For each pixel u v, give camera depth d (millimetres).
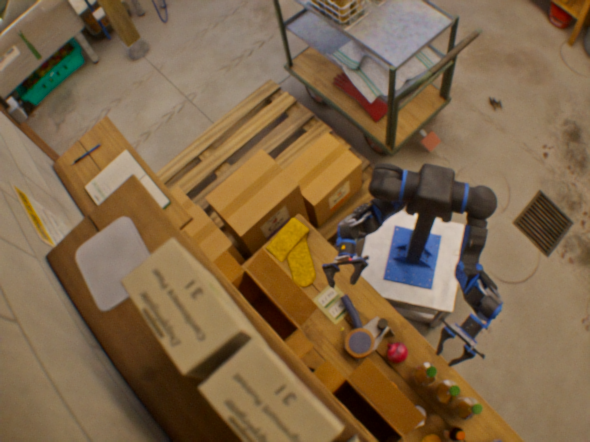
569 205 2579
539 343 2346
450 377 1644
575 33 2837
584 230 2511
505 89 2909
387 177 1497
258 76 3202
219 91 3206
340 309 1794
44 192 1404
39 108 3453
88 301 912
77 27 3084
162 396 828
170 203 1685
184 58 3365
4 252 769
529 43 3014
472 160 2773
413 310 2531
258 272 1549
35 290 786
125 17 3073
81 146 1843
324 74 2806
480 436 1546
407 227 2204
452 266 2109
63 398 584
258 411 593
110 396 736
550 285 2443
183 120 3167
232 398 603
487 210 1418
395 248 2160
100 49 3560
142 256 926
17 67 2936
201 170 2838
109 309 898
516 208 2630
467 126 2855
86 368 739
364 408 1652
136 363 856
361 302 1793
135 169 1747
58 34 3006
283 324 1804
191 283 666
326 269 1630
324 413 589
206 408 810
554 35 3014
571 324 2344
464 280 1416
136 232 946
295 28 2548
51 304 811
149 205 965
